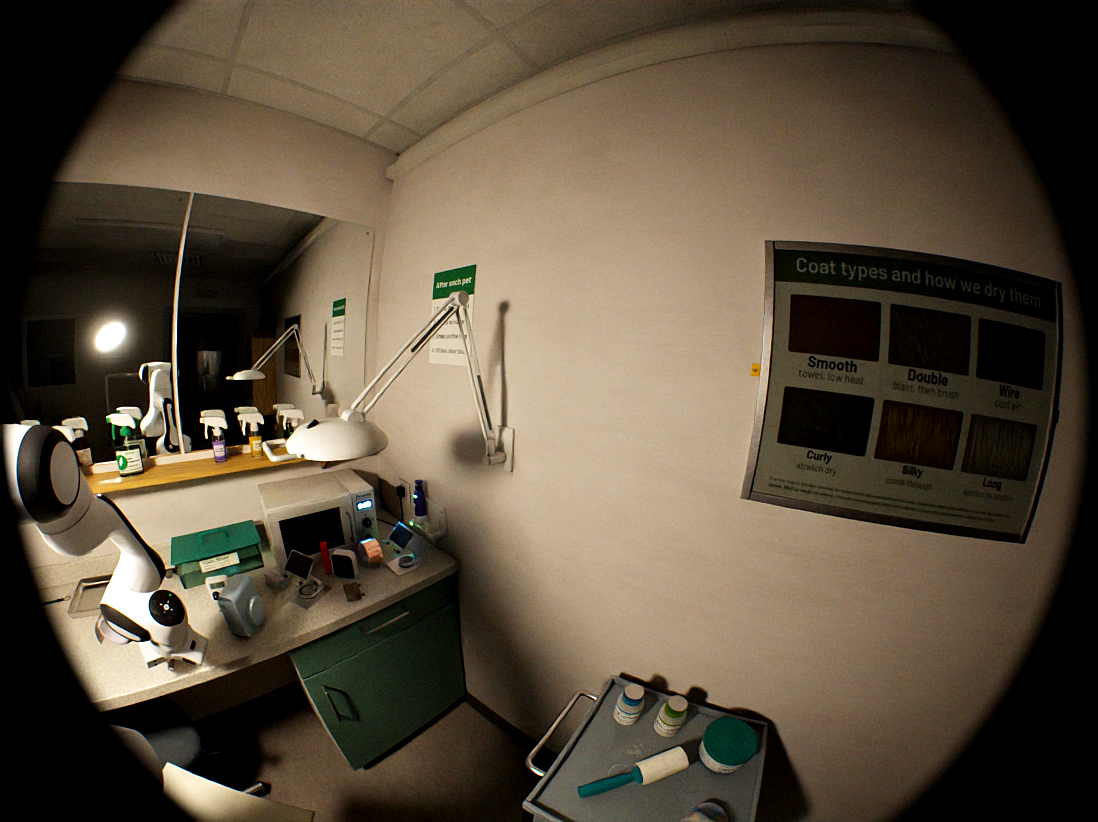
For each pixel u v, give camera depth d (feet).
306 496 2.946
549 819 1.047
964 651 0.805
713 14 1.420
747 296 1.748
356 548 3.247
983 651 0.700
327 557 2.798
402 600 2.926
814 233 1.460
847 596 1.412
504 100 2.490
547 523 2.737
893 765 0.870
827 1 0.886
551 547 2.732
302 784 1.887
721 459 1.912
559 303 2.518
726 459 1.893
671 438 2.096
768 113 1.458
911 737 0.866
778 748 1.526
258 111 2.186
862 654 1.289
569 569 2.638
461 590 3.574
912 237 1.102
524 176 2.623
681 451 2.061
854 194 1.269
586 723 1.782
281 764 2.022
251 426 2.784
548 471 2.691
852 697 1.267
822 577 1.522
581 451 2.499
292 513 2.685
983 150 0.635
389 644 2.783
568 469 2.577
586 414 2.453
